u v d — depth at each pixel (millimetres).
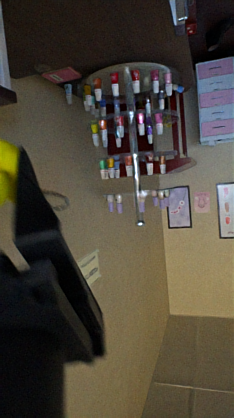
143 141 2283
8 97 495
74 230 1247
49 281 119
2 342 123
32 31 646
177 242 3426
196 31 2055
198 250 3363
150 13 619
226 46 2635
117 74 1017
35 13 581
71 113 1290
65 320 133
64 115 1225
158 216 3221
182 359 2658
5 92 488
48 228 130
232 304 3313
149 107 1332
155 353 2635
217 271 3324
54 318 130
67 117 1250
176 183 3356
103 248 1560
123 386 1733
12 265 133
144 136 2276
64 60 810
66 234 1177
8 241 842
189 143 3264
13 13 574
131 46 764
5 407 108
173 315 3516
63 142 1201
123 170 1673
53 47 729
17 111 920
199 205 3304
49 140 1095
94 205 1477
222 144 3162
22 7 558
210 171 3229
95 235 1465
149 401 2194
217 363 2553
